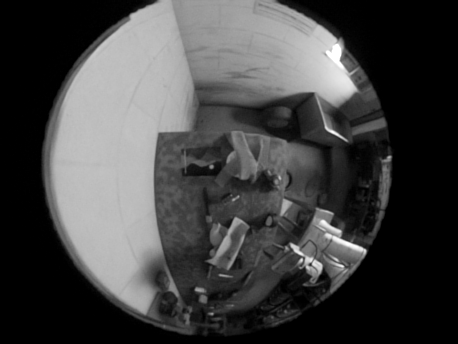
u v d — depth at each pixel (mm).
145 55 183
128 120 247
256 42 346
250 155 389
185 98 766
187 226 439
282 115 905
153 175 446
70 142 55
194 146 453
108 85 116
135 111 269
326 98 610
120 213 216
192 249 434
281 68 536
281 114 906
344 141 663
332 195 1330
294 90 756
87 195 106
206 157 451
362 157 1157
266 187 447
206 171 449
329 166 1354
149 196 405
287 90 799
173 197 445
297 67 446
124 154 254
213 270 427
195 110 1179
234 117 1375
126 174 266
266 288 1227
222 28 259
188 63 607
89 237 69
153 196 439
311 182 1343
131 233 243
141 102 287
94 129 123
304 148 1363
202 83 903
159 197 444
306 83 578
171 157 451
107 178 183
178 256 431
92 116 106
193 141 454
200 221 441
